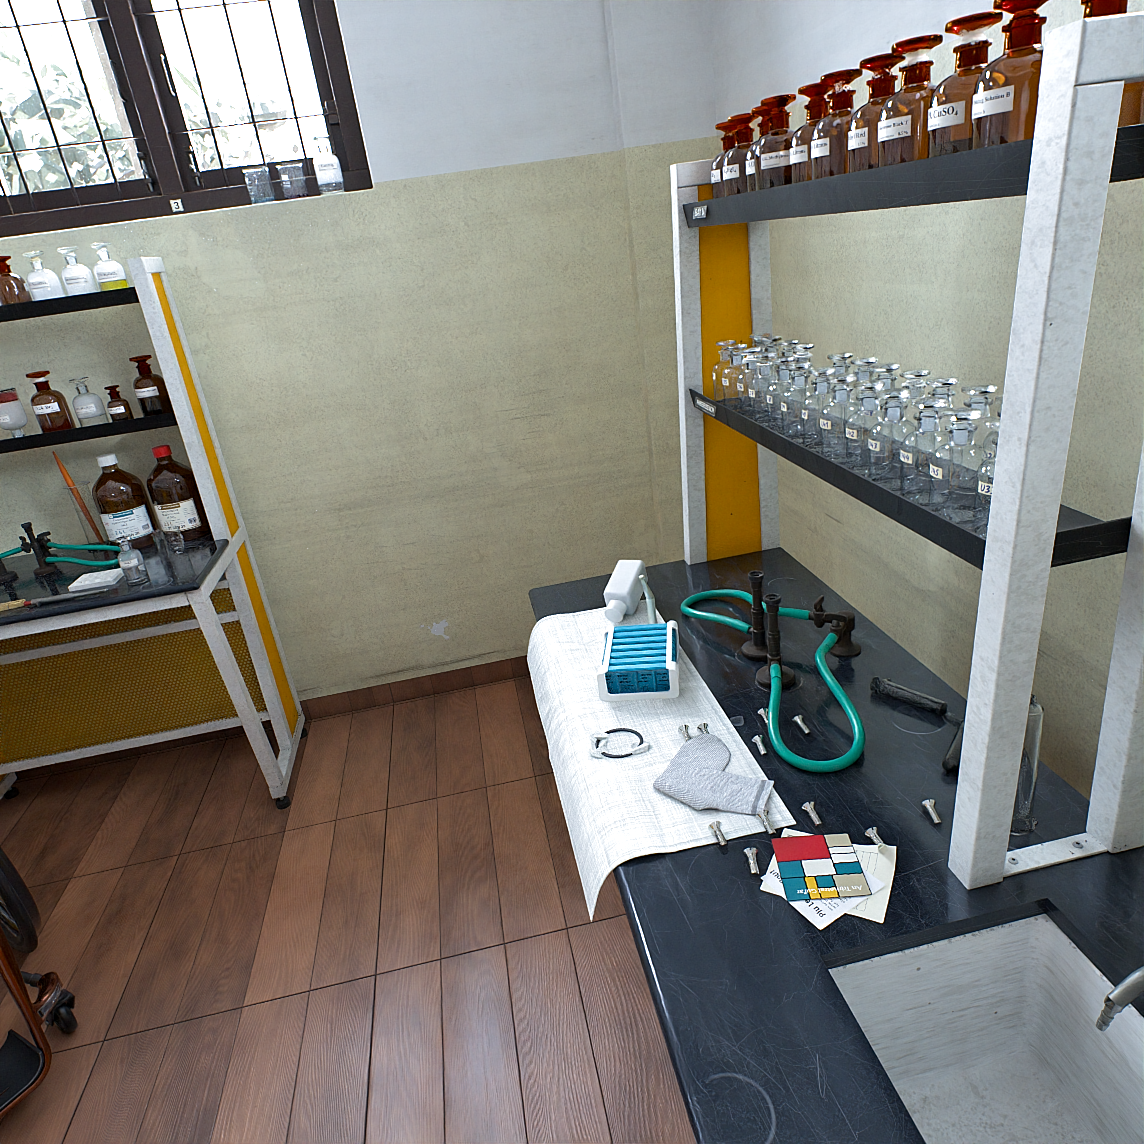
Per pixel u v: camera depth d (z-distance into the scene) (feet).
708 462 5.442
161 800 8.456
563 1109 4.919
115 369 7.826
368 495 8.712
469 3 7.245
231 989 6.081
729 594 5.022
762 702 3.978
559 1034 5.383
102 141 7.444
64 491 8.152
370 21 7.164
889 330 5.481
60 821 8.351
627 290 8.403
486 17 7.306
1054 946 2.697
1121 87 1.863
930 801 3.119
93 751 8.246
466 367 8.401
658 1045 5.219
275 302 7.858
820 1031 2.371
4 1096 5.236
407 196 7.723
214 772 8.811
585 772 3.651
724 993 2.527
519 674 9.832
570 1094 4.998
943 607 5.470
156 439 8.125
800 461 3.734
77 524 8.291
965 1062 2.902
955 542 2.633
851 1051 2.303
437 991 5.823
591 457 8.996
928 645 5.754
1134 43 1.830
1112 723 2.704
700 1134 2.157
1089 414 3.893
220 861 7.442
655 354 8.499
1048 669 4.535
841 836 3.075
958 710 3.710
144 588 6.706
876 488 3.055
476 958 6.047
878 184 2.753
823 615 4.314
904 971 2.694
